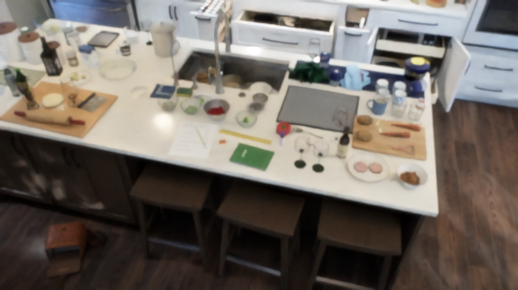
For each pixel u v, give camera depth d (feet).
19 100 8.392
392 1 11.910
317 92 8.691
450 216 10.125
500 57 11.978
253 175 7.032
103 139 7.660
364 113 8.243
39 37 9.187
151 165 8.453
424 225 9.930
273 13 13.420
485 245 9.537
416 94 8.701
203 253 8.631
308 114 8.184
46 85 8.768
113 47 10.011
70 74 9.091
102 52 9.723
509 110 13.114
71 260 9.179
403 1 11.914
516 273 9.031
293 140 7.665
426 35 12.309
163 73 9.222
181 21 13.968
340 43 11.503
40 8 15.587
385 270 7.474
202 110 8.287
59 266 9.067
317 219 9.008
